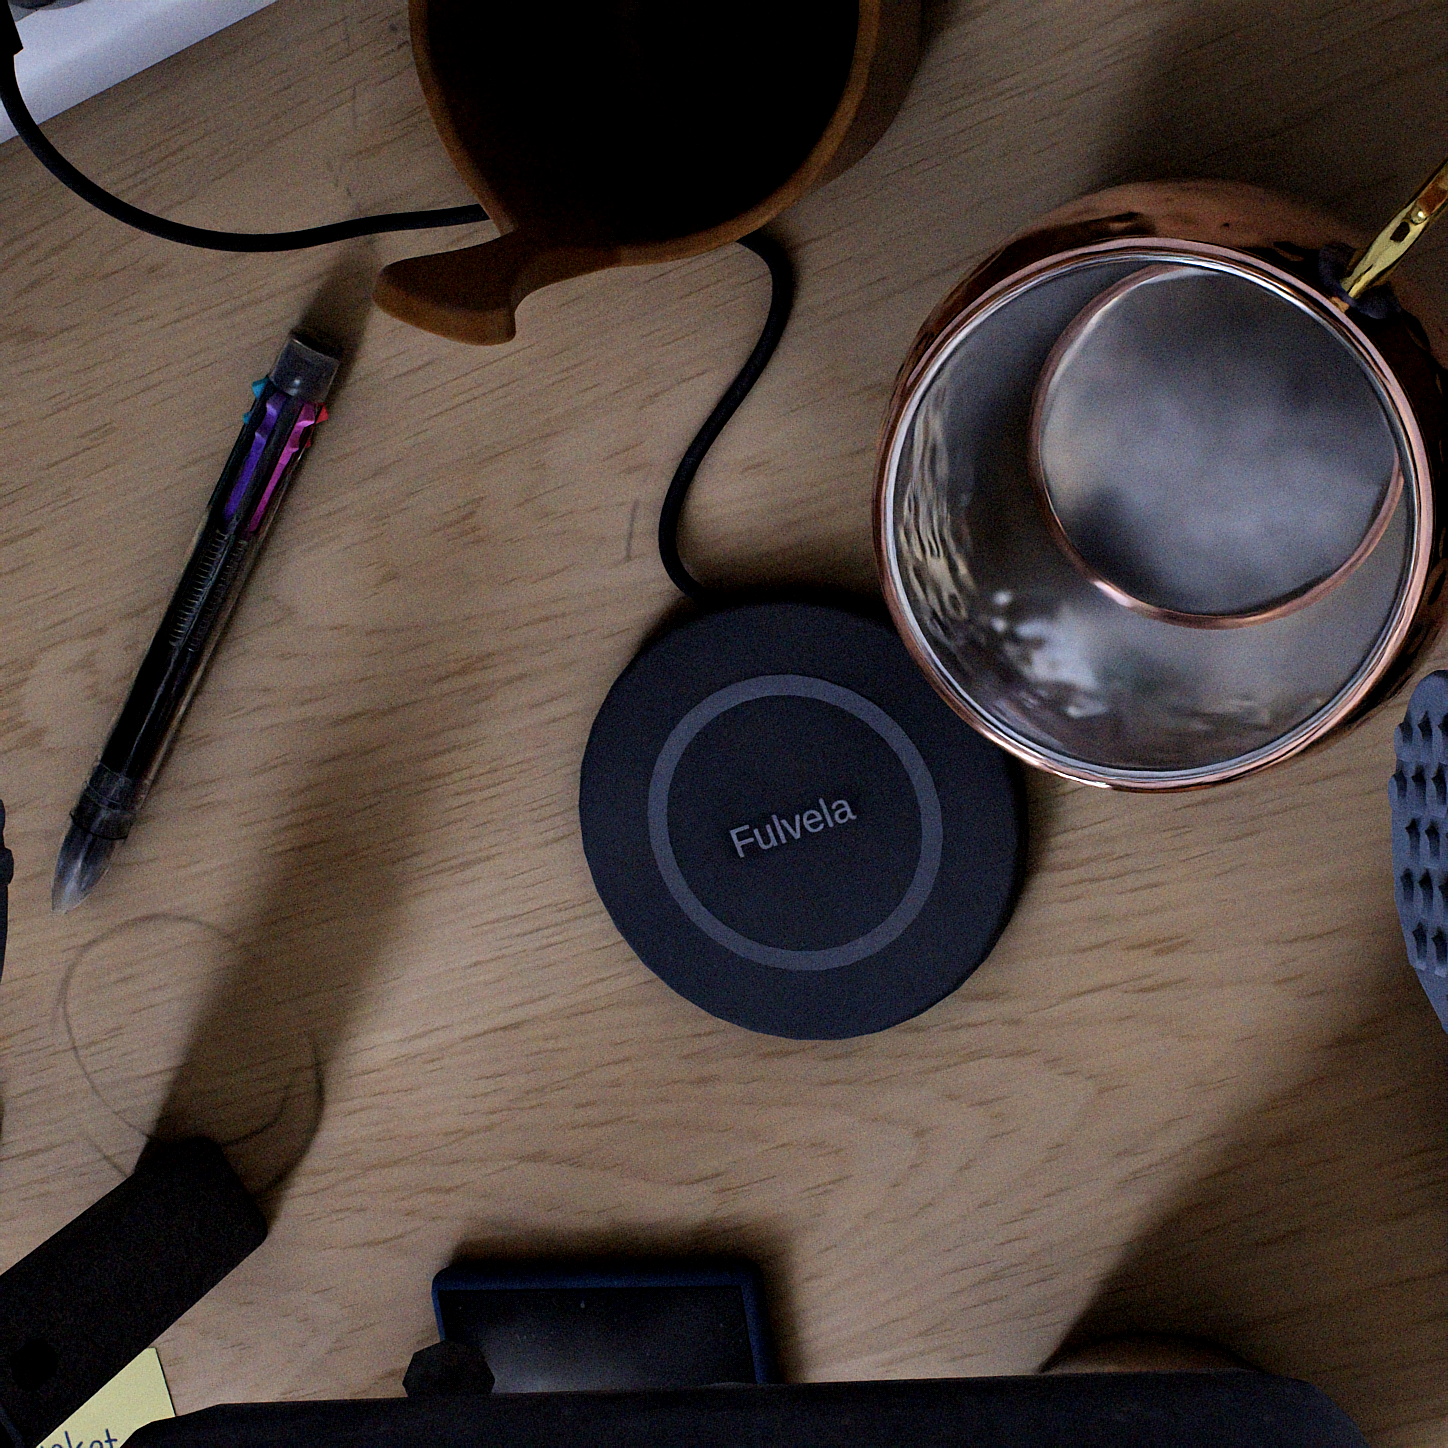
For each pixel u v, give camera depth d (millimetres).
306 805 518
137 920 536
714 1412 59
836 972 481
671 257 393
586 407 480
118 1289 493
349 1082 530
